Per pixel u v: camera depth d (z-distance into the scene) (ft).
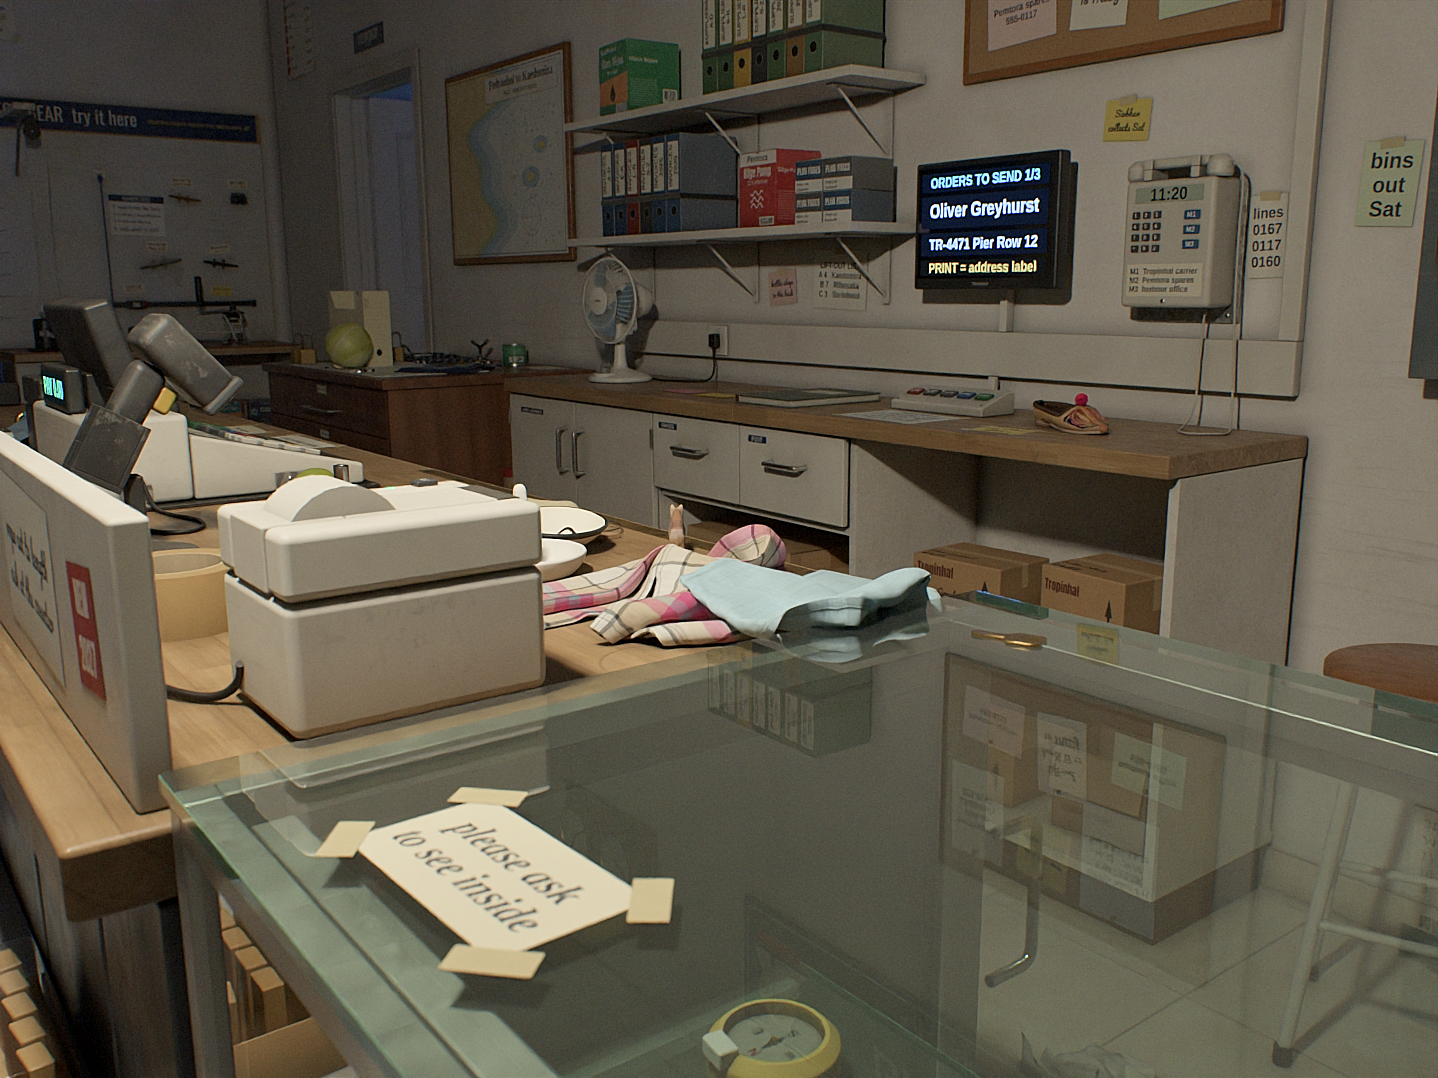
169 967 2.097
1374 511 7.464
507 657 2.622
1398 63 7.044
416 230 20.627
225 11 21.127
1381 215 7.212
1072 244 8.948
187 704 2.648
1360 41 7.193
